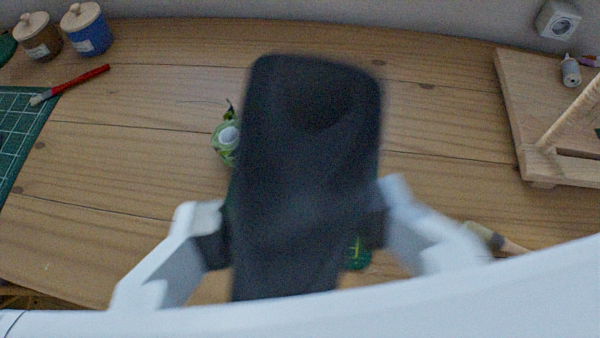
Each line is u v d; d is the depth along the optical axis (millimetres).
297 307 66
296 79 94
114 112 601
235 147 96
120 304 78
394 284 68
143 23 728
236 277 97
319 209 92
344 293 67
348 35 673
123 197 515
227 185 518
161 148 557
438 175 512
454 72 616
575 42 605
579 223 457
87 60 680
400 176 514
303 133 91
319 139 91
